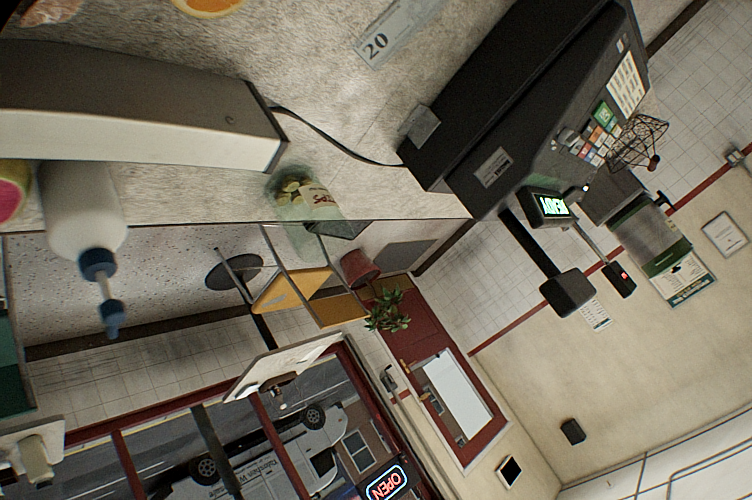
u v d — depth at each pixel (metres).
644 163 3.284
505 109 0.586
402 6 0.452
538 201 0.621
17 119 0.224
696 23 2.851
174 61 0.360
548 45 0.522
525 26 0.537
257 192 0.599
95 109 0.264
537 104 0.562
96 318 2.149
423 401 3.615
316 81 0.483
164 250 2.028
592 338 3.734
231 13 0.353
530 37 0.535
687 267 3.158
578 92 0.528
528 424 4.240
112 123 0.273
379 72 0.529
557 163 0.655
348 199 0.763
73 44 0.290
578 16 0.491
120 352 2.290
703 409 3.174
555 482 4.012
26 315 1.775
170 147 0.323
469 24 0.539
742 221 2.871
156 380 2.328
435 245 4.545
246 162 0.390
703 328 3.132
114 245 0.370
